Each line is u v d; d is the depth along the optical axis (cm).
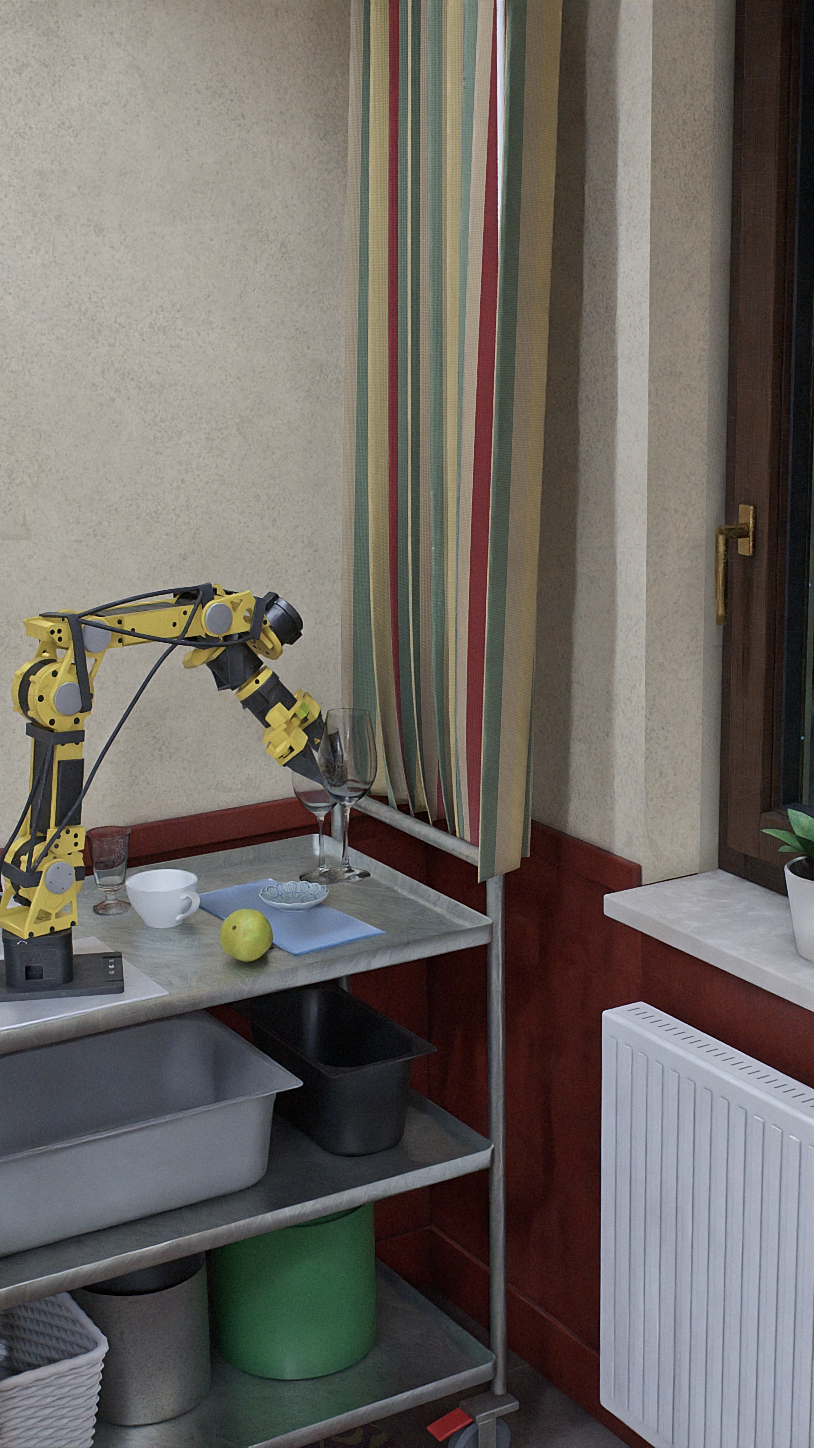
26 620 256.0
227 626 267.5
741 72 265.2
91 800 304.2
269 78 296.2
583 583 288.5
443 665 288.0
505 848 275.9
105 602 299.1
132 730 305.4
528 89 255.8
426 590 290.4
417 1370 296.4
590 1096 305.0
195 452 301.8
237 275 299.7
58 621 259.0
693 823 288.9
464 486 271.5
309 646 318.2
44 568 293.3
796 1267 249.8
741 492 272.9
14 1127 290.4
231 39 292.0
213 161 294.3
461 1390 322.4
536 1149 320.2
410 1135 296.1
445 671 288.5
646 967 288.2
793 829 273.2
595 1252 309.7
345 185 305.8
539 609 298.9
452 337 273.6
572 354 283.3
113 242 289.0
